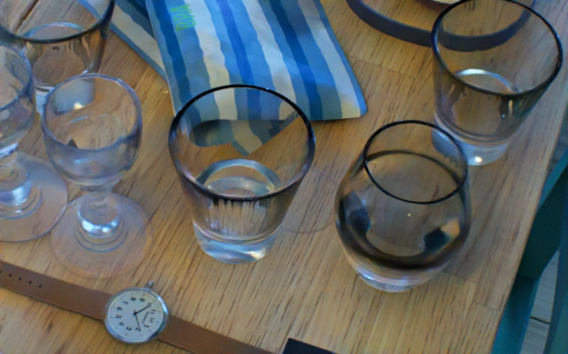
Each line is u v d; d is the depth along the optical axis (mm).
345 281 774
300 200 812
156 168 824
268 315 757
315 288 770
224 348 738
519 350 1076
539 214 1049
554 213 1040
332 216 805
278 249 787
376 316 759
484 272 781
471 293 771
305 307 761
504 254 790
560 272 931
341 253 787
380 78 881
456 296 769
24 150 829
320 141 843
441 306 764
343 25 912
